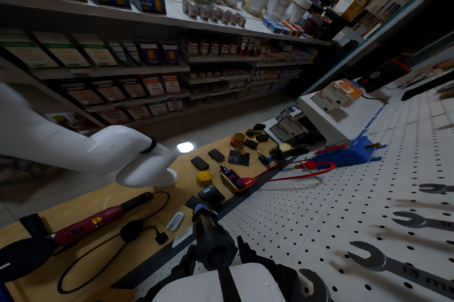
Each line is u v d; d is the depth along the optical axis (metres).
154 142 0.304
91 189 1.111
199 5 0.799
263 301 0.074
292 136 0.848
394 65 0.860
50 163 0.195
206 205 0.427
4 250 0.301
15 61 0.640
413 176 0.215
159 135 1.541
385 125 0.515
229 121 2.030
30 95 0.834
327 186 0.321
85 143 0.215
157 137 1.521
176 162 0.627
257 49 1.429
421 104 0.526
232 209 0.520
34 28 0.659
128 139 0.258
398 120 0.492
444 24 1.944
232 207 0.524
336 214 0.225
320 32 1.657
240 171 0.720
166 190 0.556
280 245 0.225
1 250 0.299
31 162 0.917
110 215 0.412
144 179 0.304
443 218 0.142
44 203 0.984
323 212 0.245
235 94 1.978
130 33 0.866
